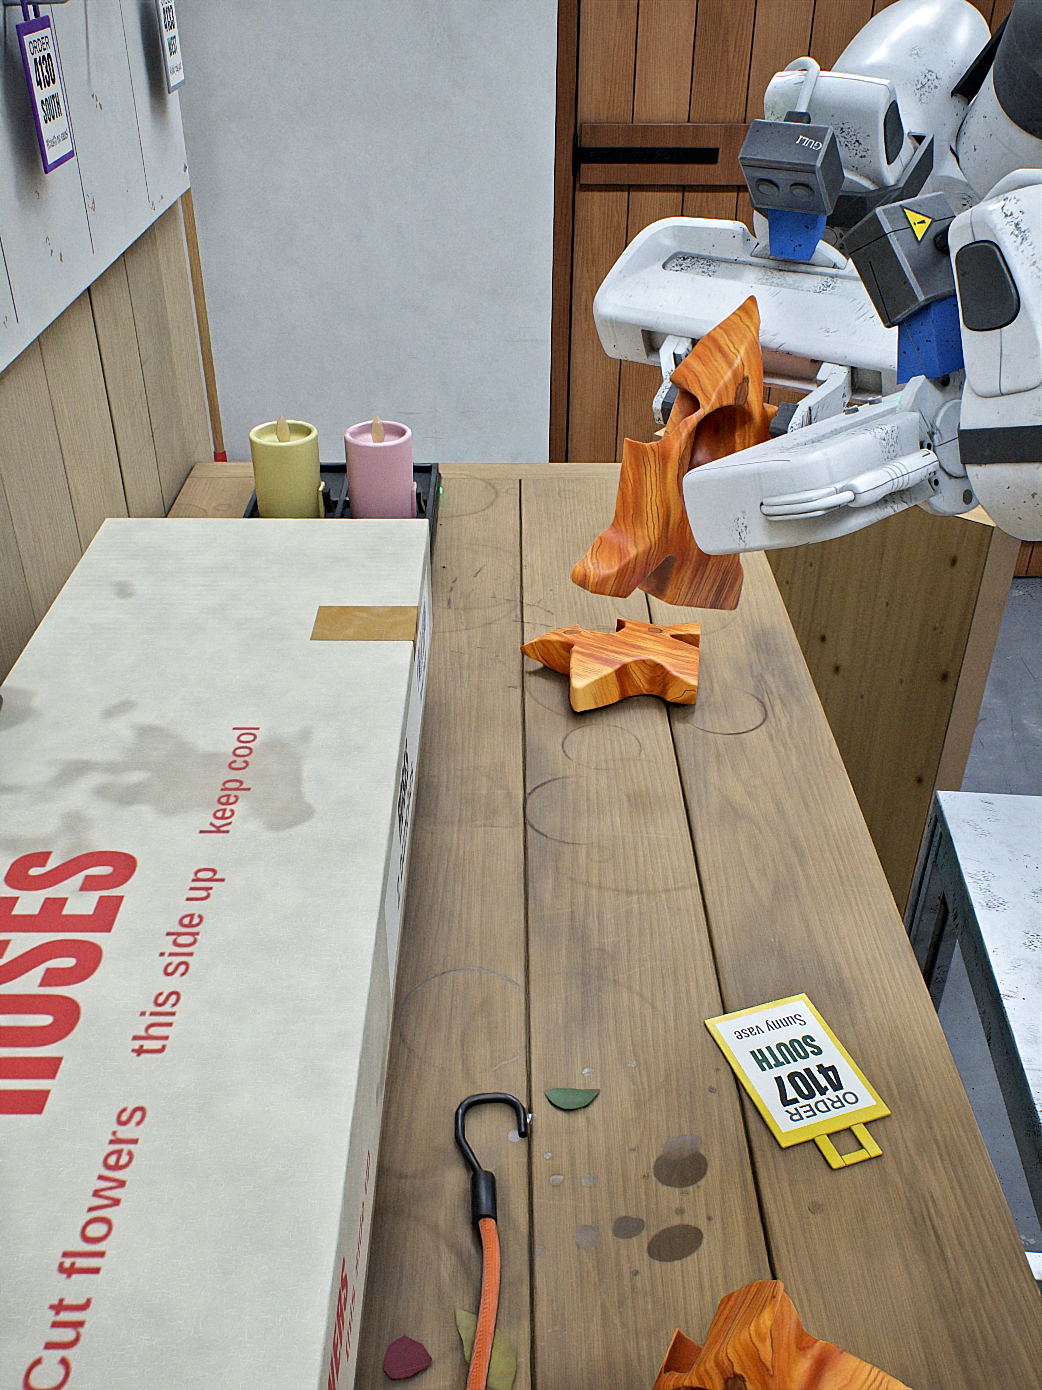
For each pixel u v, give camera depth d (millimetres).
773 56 2572
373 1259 661
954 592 1655
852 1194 695
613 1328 630
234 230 2735
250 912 634
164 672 823
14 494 995
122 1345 448
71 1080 546
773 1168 709
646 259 704
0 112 915
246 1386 436
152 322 1374
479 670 1148
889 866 1917
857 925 873
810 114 648
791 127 613
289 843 680
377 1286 648
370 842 681
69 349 1120
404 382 2921
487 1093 744
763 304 667
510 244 2754
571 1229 676
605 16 2531
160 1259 476
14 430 995
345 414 2962
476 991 819
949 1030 1971
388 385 2925
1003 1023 930
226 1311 459
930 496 509
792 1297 644
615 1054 776
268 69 2564
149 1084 544
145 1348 447
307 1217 491
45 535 1062
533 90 2588
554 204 2709
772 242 666
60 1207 494
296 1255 477
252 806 706
